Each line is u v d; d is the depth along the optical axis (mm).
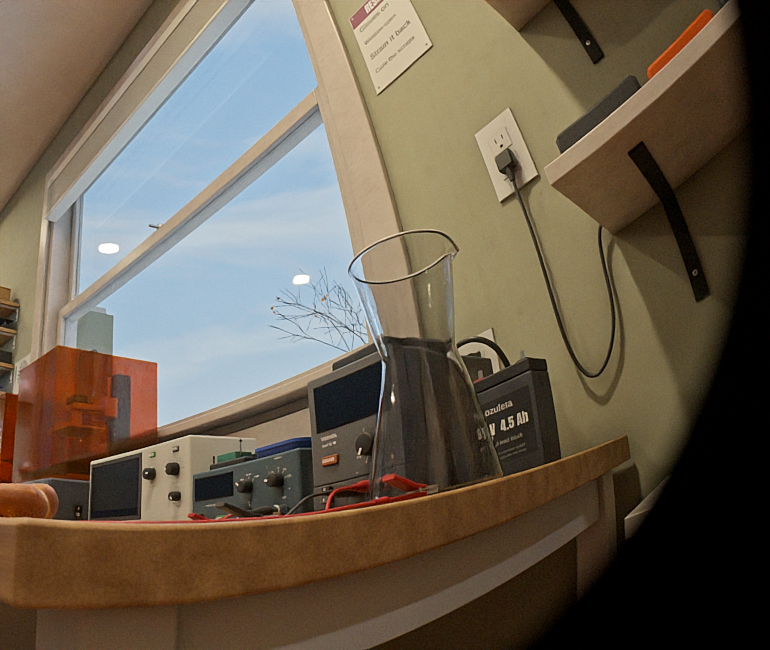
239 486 576
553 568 370
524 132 648
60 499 974
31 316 2262
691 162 365
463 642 414
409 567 217
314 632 180
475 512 220
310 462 536
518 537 258
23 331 2295
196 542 164
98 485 923
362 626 188
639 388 379
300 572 169
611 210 435
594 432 413
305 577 169
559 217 563
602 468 304
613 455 325
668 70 297
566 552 366
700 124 321
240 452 658
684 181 393
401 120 885
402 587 208
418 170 823
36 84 2440
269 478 541
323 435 488
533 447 332
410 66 893
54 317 2121
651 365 374
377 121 939
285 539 176
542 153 611
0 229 3115
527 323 563
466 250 695
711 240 341
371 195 886
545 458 318
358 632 186
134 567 151
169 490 749
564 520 288
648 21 467
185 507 702
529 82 654
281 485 537
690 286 355
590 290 490
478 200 699
